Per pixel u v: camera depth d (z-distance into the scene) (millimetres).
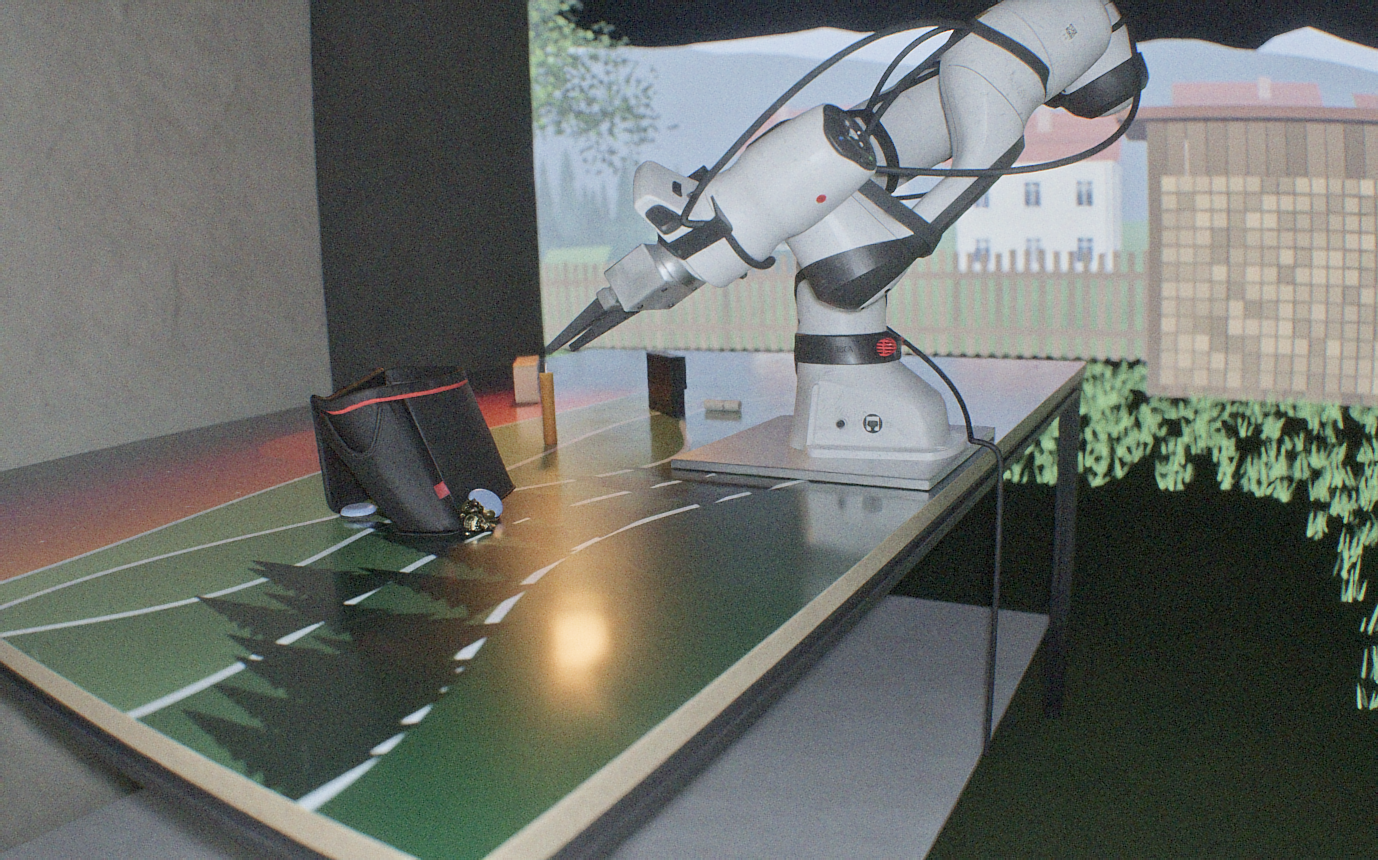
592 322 902
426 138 4081
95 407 1636
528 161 4716
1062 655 2077
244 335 1933
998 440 1239
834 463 1096
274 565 833
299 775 474
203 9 1757
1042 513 3765
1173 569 3017
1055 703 2103
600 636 658
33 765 1510
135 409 1714
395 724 533
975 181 875
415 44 3968
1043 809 1754
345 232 3723
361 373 3850
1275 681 2153
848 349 1131
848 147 769
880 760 1554
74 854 1255
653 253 850
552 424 1331
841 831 1358
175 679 590
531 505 1016
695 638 648
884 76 985
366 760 492
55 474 1263
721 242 814
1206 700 2110
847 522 904
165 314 1761
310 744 508
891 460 1098
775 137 785
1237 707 2054
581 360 2384
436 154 4144
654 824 1402
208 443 1462
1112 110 983
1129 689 2215
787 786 1492
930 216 874
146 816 1387
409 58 3946
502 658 625
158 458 1354
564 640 653
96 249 1614
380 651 639
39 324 1523
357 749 504
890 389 1119
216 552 875
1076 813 1726
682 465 1153
